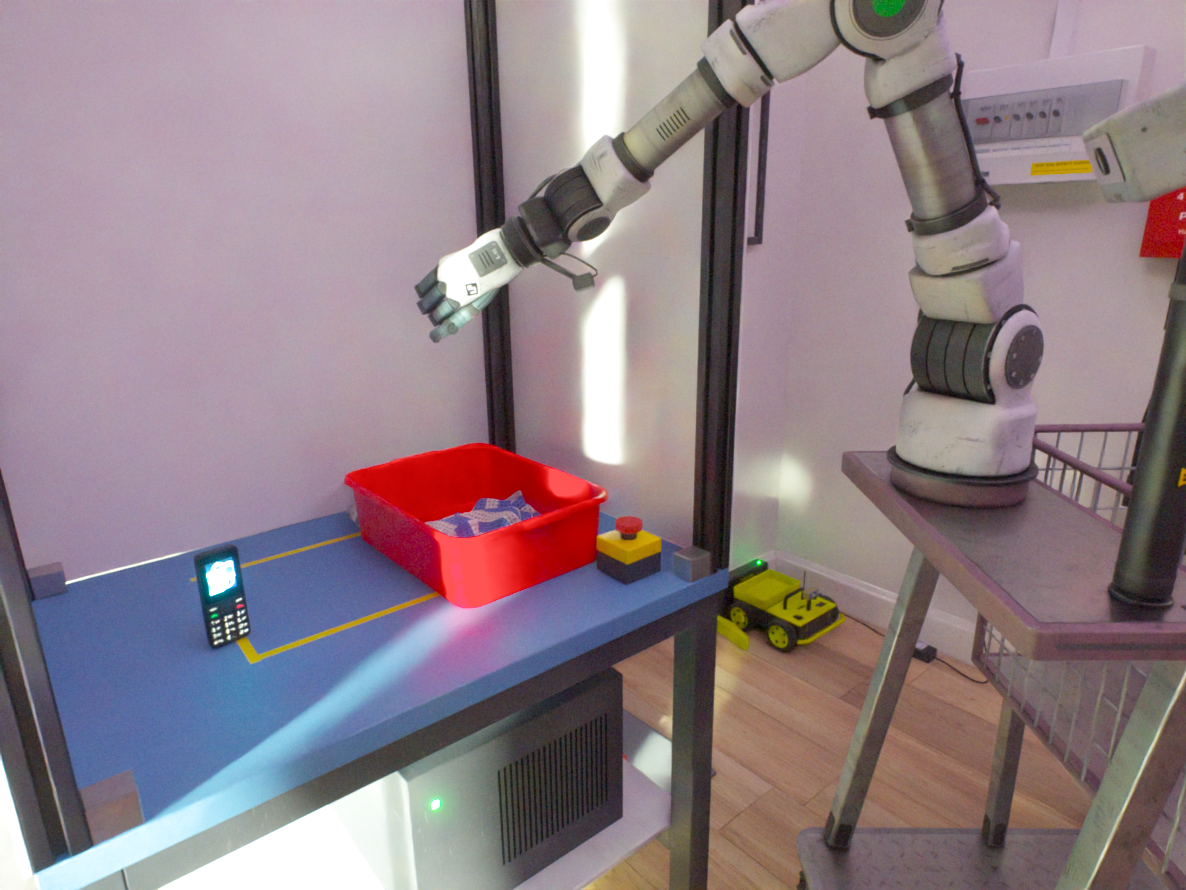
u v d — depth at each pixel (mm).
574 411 1350
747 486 2382
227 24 1093
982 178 827
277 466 1276
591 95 1157
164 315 1123
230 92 1114
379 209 1288
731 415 1049
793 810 1606
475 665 893
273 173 1173
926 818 1581
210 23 1080
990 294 854
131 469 1141
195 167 1106
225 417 1207
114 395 1106
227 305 1173
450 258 936
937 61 746
